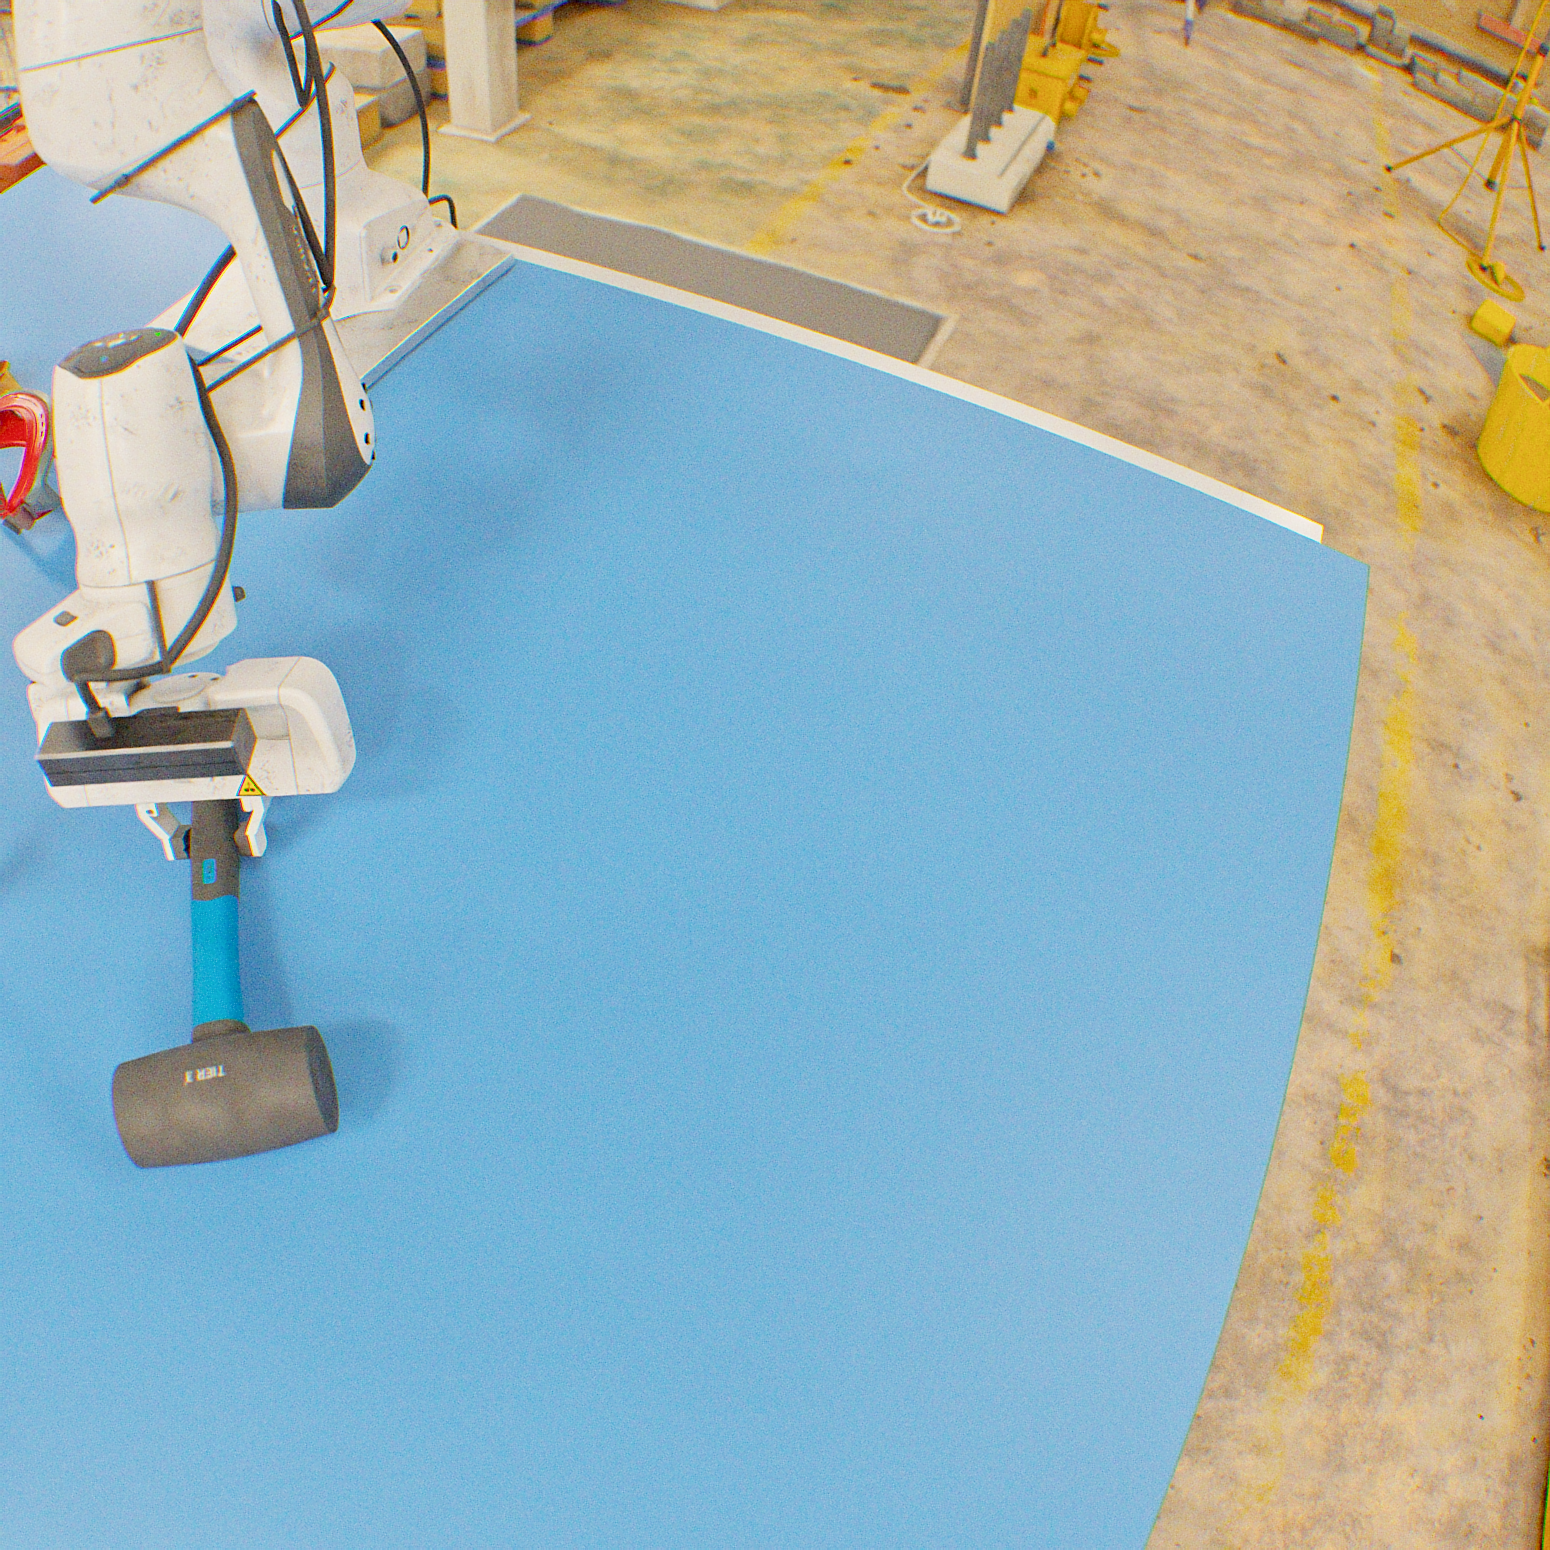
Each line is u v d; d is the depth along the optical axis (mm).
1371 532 2312
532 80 3322
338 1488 493
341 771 652
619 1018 659
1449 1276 1395
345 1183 589
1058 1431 538
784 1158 619
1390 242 3254
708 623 838
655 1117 627
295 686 623
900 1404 544
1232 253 3000
